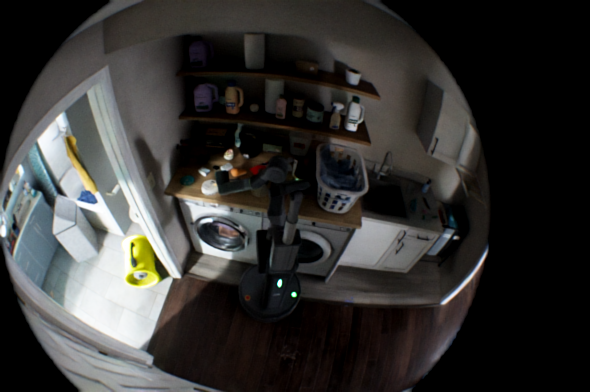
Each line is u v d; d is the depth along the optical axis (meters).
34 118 0.521
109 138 1.150
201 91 1.668
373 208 2.147
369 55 1.319
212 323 2.130
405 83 1.358
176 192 1.819
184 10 0.635
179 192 1.818
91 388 0.274
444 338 1.553
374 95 1.320
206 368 1.828
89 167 1.956
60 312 0.776
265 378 1.760
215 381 1.741
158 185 1.733
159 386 0.864
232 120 1.722
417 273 2.304
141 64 1.144
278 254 1.260
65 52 0.506
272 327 2.096
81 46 0.601
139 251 2.199
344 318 2.096
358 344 1.890
